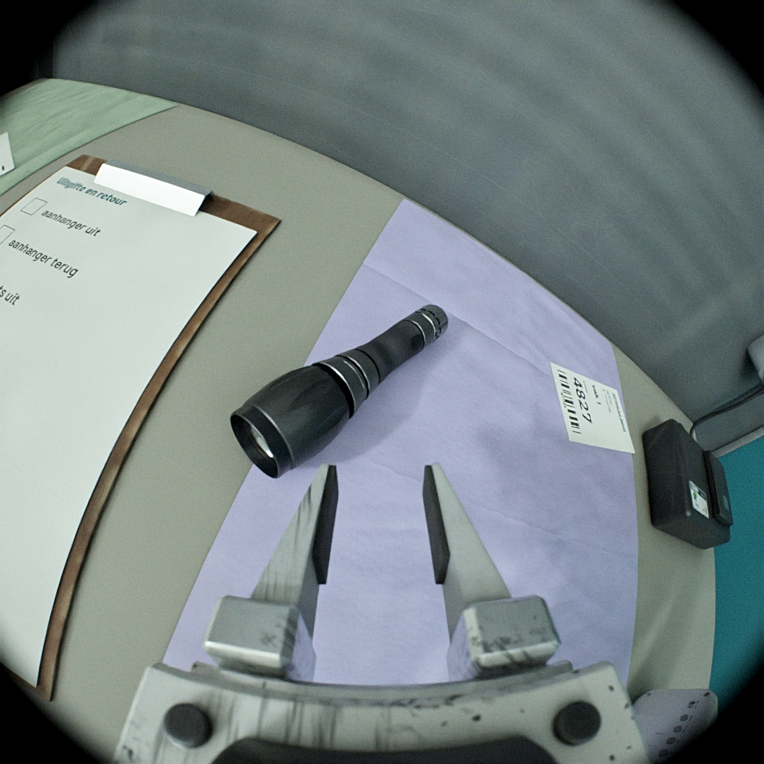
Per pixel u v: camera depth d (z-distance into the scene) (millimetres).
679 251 279
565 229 321
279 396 133
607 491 251
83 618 81
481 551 60
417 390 214
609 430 294
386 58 230
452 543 62
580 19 147
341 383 154
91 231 161
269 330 191
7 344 108
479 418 225
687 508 228
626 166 240
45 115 187
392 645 132
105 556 100
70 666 66
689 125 175
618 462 279
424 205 353
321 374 149
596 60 173
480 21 180
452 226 350
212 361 167
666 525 248
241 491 142
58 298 134
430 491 81
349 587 140
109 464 117
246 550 130
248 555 129
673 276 304
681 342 365
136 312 155
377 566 150
